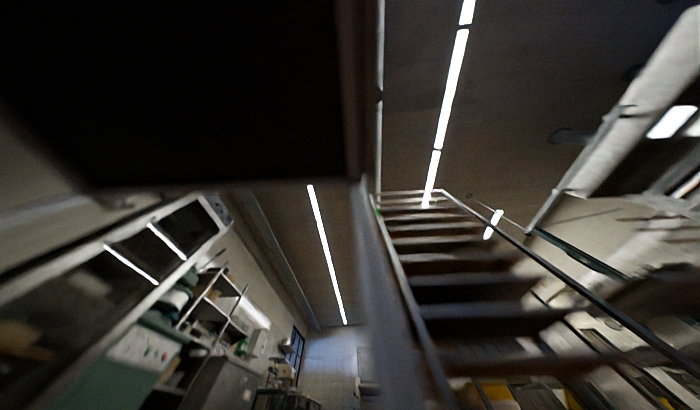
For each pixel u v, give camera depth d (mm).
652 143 1538
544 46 2116
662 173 1579
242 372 2250
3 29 403
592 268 1657
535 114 2565
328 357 6382
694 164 1409
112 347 1053
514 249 4431
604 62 2212
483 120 2607
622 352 512
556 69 2250
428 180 3160
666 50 1326
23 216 502
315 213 3571
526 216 3764
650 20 1990
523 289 822
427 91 2382
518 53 2152
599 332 4622
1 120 486
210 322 2665
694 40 1219
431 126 2651
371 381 138
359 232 318
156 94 481
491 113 2552
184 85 469
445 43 2092
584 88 2377
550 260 3756
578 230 3237
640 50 2146
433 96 2417
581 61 2204
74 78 458
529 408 3334
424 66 2220
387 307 190
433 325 720
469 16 1910
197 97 486
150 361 1230
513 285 799
